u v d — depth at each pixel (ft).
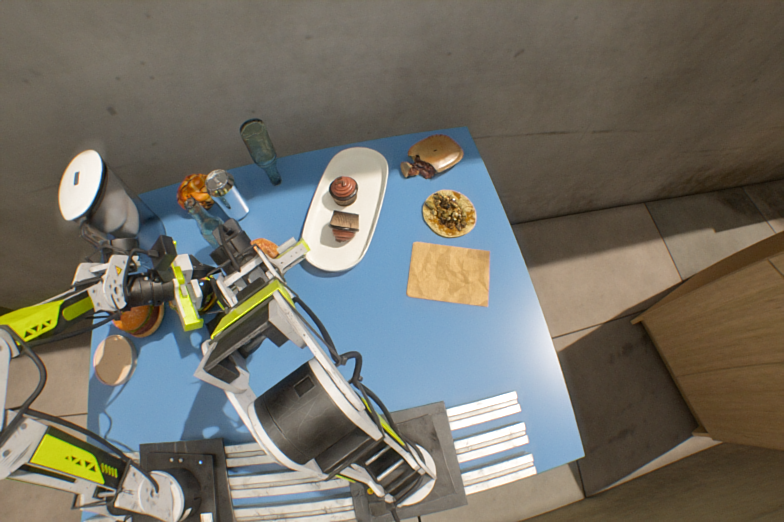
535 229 5.288
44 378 0.895
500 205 2.578
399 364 2.134
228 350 0.610
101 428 1.954
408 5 1.992
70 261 3.750
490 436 1.820
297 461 0.665
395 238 2.486
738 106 3.337
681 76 2.796
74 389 4.376
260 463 1.784
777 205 5.420
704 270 4.544
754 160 4.708
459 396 2.043
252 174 2.765
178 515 1.410
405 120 2.998
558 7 2.082
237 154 2.949
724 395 3.216
